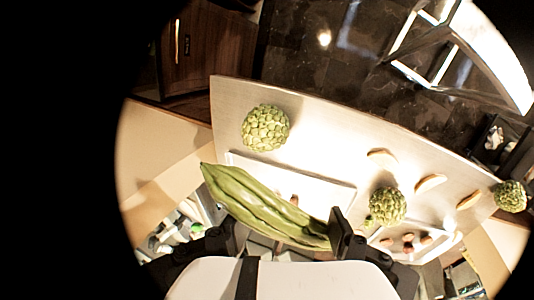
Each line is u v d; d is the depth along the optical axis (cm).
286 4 78.3
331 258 280.7
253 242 157.5
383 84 104.5
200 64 54.8
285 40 94.8
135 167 19.3
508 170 71.5
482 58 23.1
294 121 31.3
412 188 36.5
